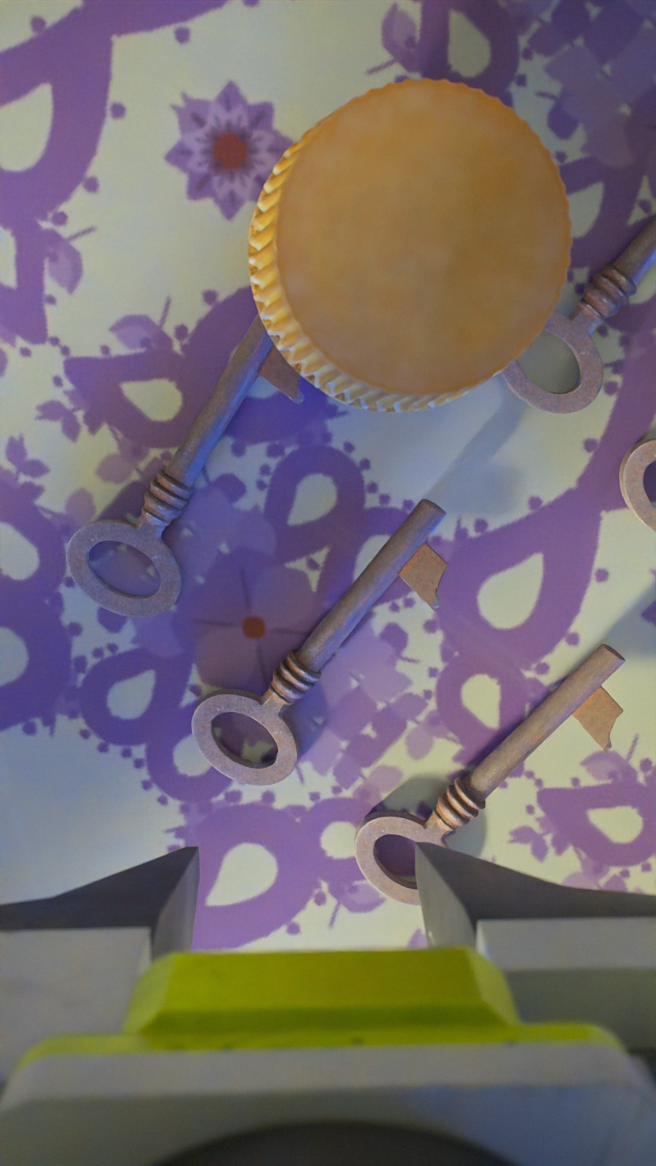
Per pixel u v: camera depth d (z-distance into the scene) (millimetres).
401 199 176
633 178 231
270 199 188
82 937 121
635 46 227
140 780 248
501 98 228
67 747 246
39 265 229
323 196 175
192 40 224
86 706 245
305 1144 76
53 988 110
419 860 180
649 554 244
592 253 233
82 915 131
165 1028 86
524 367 236
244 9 223
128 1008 93
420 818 249
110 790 248
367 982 90
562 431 239
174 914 147
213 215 229
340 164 174
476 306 181
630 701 249
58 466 236
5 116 225
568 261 181
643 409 239
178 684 245
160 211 229
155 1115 79
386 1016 87
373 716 247
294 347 201
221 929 254
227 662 244
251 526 240
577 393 233
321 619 243
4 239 228
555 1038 85
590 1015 115
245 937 255
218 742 244
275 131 227
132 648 243
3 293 230
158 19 223
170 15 223
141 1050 84
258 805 250
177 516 233
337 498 239
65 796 248
